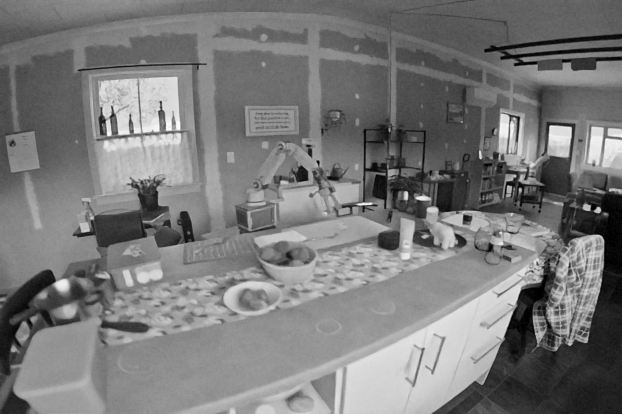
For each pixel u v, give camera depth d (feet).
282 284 3.074
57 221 7.256
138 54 7.207
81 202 7.524
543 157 14.561
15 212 6.509
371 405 2.589
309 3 8.089
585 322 3.950
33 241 6.965
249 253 3.865
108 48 6.727
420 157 13.739
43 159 6.650
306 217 9.763
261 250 3.214
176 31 7.511
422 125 13.283
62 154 6.912
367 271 3.323
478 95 13.879
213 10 7.512
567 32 7.888
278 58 9.287
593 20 6.320
